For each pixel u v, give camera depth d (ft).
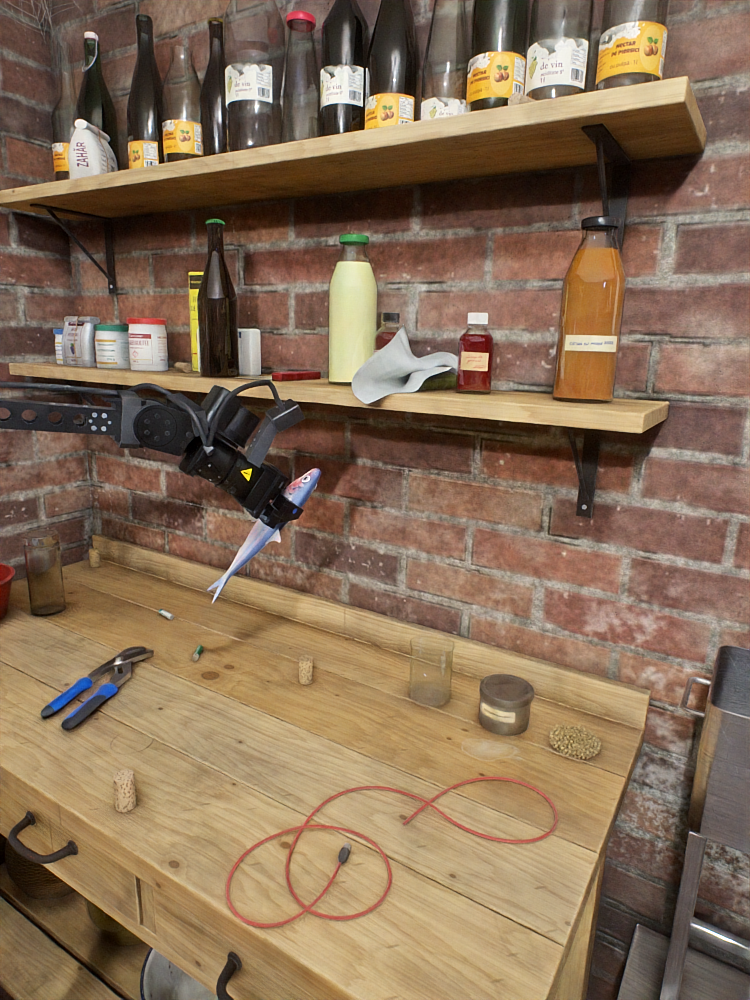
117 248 4.651
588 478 3.162
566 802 2.687
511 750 3.020
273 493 2.859
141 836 2.437
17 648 3.843
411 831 2.502
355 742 3.044
